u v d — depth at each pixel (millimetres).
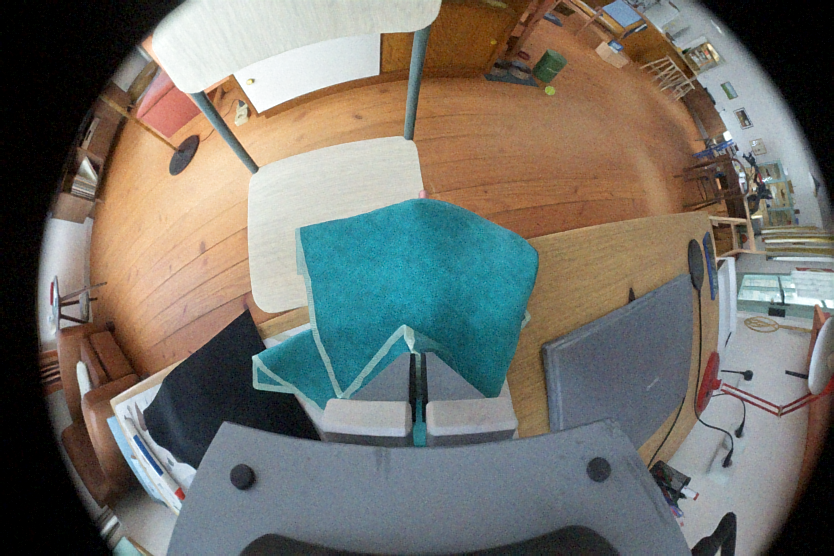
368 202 410
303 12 72
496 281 149
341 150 385
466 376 154
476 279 146
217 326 723
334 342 139
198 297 686
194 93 90
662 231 219
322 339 137
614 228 195
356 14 104
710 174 882
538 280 178
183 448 100
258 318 770
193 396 105
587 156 1028
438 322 146
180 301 656
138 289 544
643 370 192
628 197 1120
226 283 722
